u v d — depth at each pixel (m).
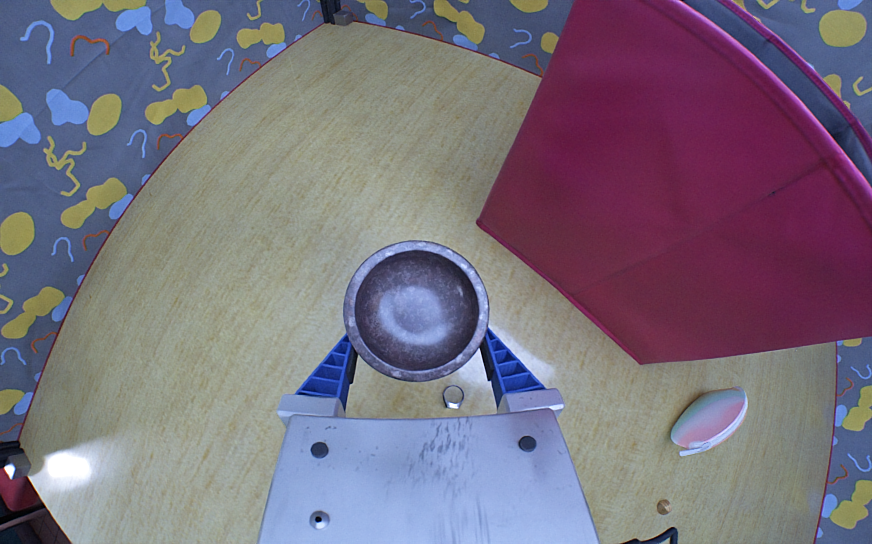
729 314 0.148
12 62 0.091
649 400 0.269
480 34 0.423
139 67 0.232
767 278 0.108
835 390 0.256
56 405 0.201
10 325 0.160
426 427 0.093
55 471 0.164
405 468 0.079
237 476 0.220
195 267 0.296
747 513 0.195
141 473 0.198
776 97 0.057
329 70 0.425
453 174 0.357
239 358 0.266
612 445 0.251
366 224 0.327
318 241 0.317
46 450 0.171
